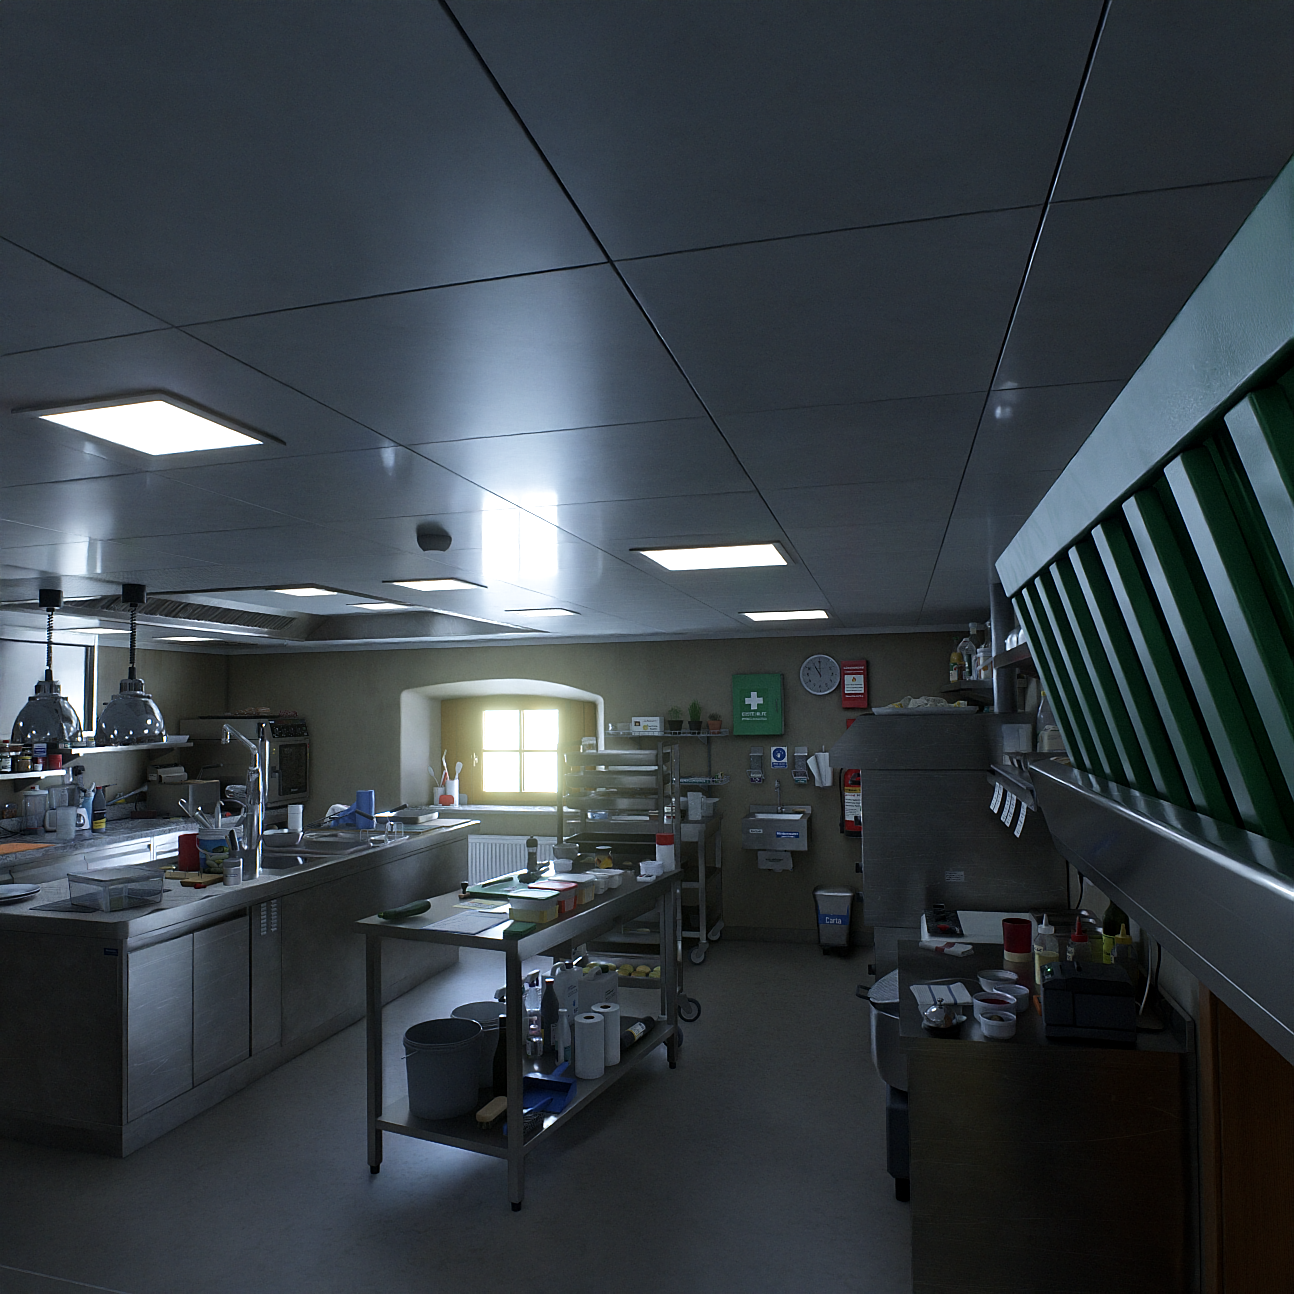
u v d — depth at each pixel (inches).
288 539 108.78
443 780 282.06
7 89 28.98
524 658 273.23
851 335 50.74
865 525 105.54
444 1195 120.59
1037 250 41.15
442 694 287.68
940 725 136.57
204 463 74.71
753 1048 172.19
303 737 289.37
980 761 134.85
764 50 28.21
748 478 82.91
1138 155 33.78
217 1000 147.97
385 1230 112.26
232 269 41.81
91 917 131.19
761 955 236.67
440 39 27.49
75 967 131.86
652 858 189.75
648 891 152.80
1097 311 47.71
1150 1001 86.17
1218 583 7.79
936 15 26.73
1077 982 79.03
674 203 37.04
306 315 46.98
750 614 206.40
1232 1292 67.78
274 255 40.62
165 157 33.05
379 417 63.84
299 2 25.82
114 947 130.28
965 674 189.96
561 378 56.87
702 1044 174.69
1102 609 12.07
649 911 176.72
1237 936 8.26
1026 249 41.05
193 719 278.73
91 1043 130.42
